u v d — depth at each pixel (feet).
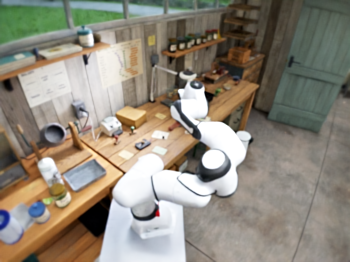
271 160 8.440
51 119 4.326
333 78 8.451
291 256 5.406
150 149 4.847
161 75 6.692
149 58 5.957
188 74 5.837
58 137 3.981
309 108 9.652
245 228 6.067
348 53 7.735
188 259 5.299
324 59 8.259
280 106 10.121
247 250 5.541
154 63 6.058
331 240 5.756
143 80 6.130
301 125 10.279
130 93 5.924
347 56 7.810
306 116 9.866
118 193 2.410
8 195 3.333
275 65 9.973
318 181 7.630
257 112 11.402
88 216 5.254
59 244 4.609
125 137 5.142
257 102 11.498
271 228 6.084
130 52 5.319
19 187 3.492
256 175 7.758
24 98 3.692
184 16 6.461
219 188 2.259
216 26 8.123
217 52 9.065
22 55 3.130
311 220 6.309
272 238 5.831
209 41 7.519
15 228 2.666
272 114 10.580
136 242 3.134
